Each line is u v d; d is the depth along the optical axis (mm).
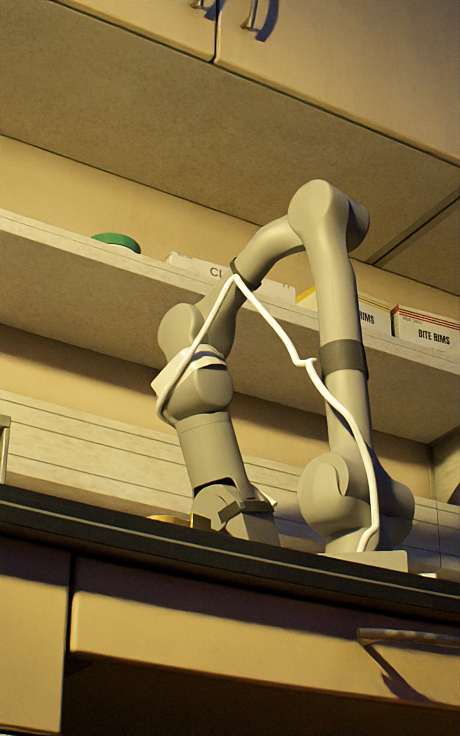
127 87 1842
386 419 2037
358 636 1045
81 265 1646
